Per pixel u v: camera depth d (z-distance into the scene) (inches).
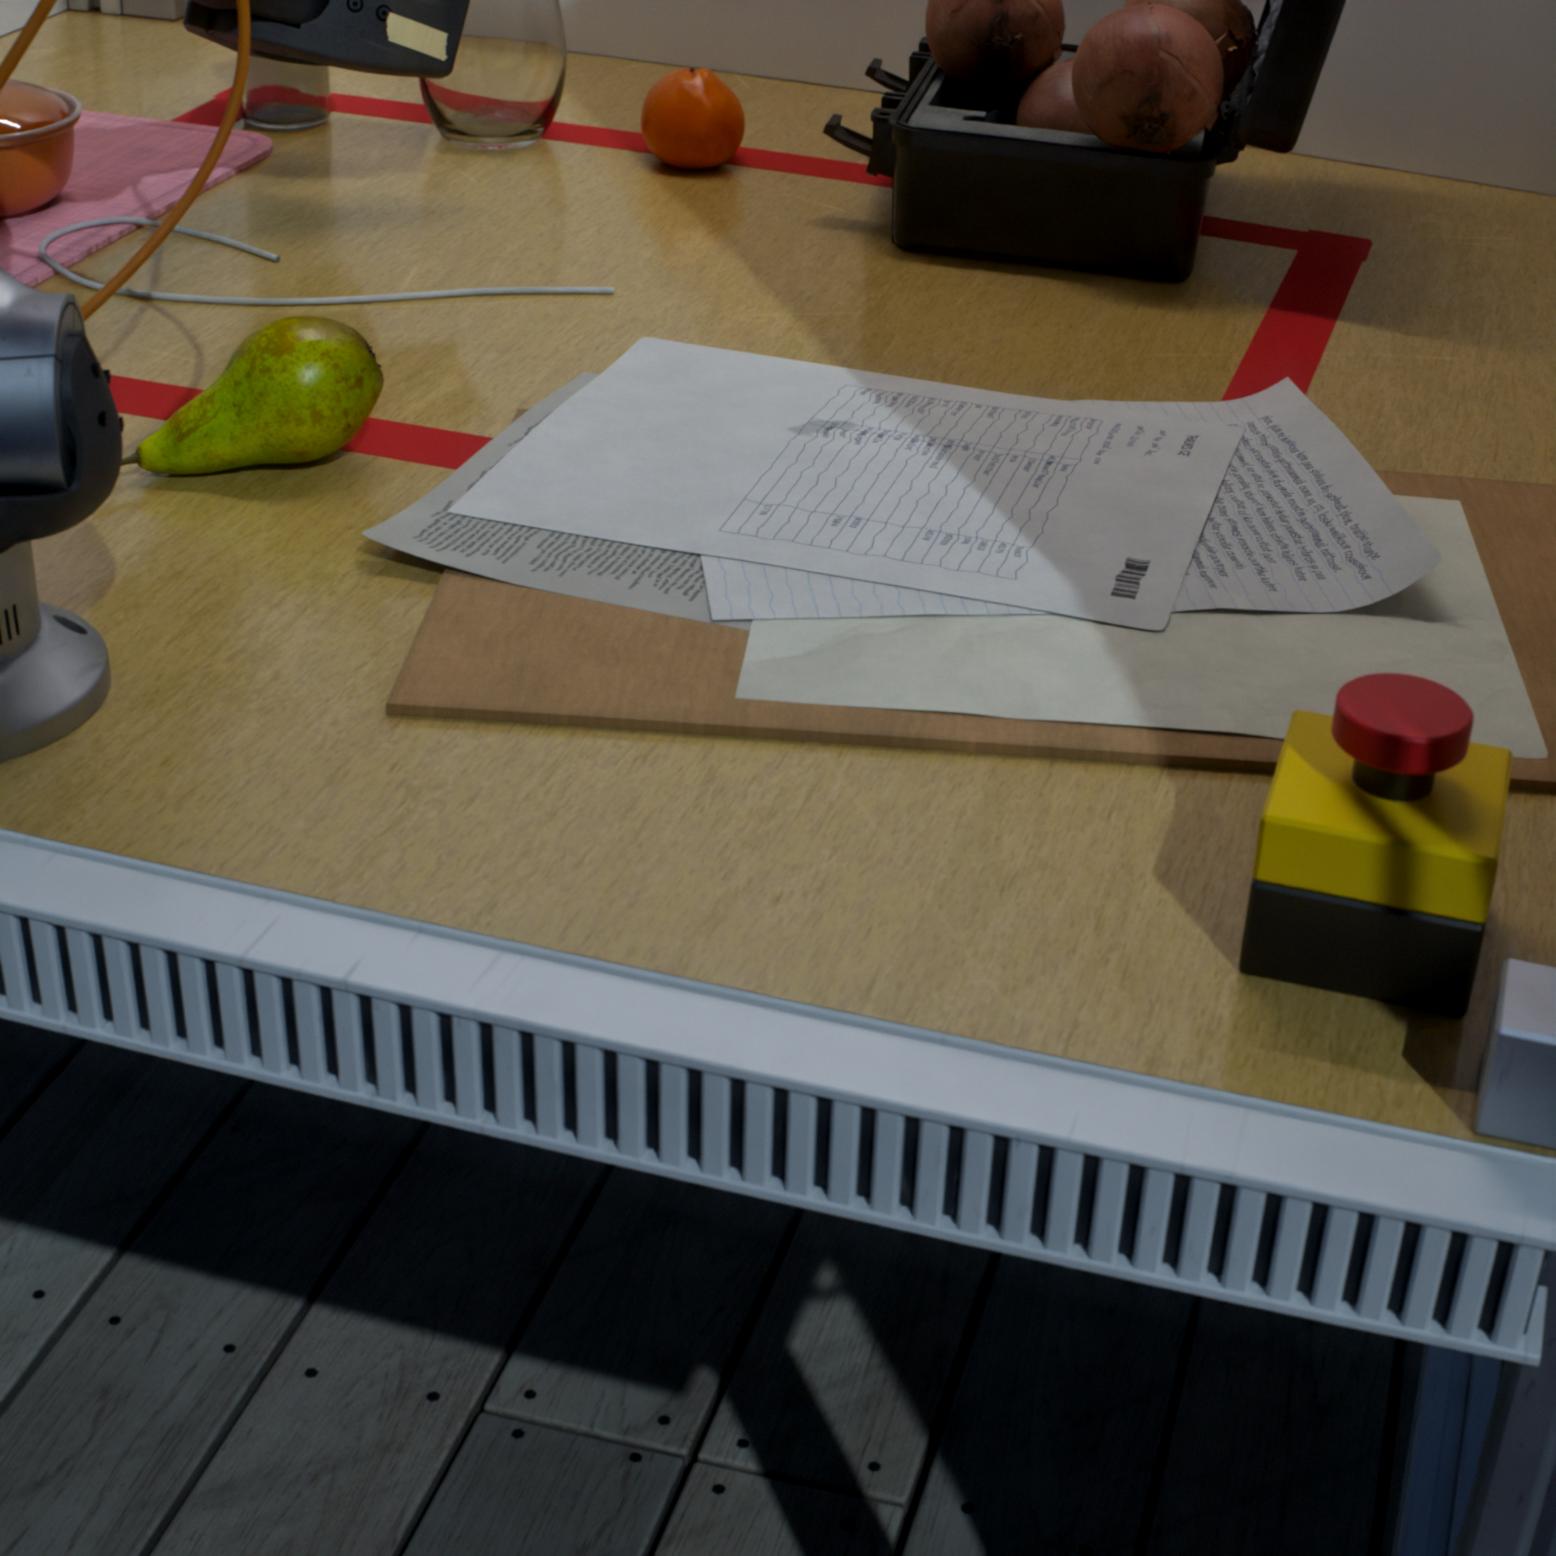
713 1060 26.55
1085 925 29.16
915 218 48.73
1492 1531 29.47
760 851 29.94
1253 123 46.81
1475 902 27.36
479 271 46.50
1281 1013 27.97
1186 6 48.99
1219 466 40.60
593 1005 27.20
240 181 50.22
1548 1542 29.85
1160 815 31.44
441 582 34.95
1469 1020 28.15
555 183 51.45
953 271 48.52
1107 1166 26.02
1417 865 27.30
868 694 33.12
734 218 50.30
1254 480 40.28
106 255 45.93
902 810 31.02
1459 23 55.43
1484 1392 52.06
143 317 43.31
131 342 42.26
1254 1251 26.17
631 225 49.44
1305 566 37.68
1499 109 56.19
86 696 31.09
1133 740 32.69
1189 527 38.24
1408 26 55.73
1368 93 56.71
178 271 45.43
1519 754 33.26
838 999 27.49
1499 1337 25.96
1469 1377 52.91
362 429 39.72
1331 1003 28.22
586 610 34.56
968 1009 27.54
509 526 36.66
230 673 32.57
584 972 27.71
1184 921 29.41
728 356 43.60
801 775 31.54
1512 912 30.18
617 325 44.57
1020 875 29.97
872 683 33.38
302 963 27.37
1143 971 28.45
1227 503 39.35
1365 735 27.39
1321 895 27.82
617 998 27.35
